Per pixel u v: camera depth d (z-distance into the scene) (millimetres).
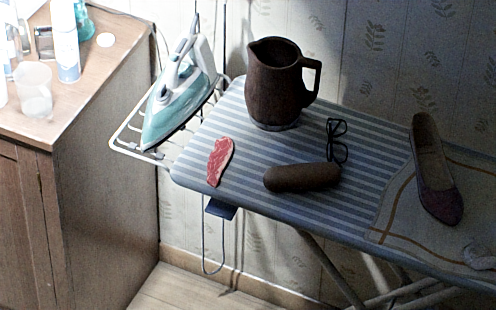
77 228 2953
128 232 3264
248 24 2839
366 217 2528
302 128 2702
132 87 2988
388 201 2558
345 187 2584
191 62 2738
